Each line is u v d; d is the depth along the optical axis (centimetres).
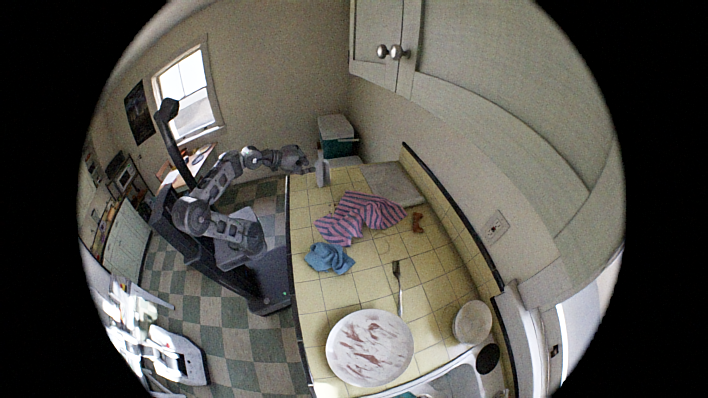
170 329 73.4
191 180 54.0
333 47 126.8
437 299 47.7
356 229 61.6
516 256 33.0
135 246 96.3
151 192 154.9
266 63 121.0
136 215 107.6
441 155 62.6
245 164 46.8
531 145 8.7
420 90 22.4
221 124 150.0
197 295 111.4
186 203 28.5
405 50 20.9
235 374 70.3
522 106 8.5
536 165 8.7
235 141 174.6
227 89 125.0
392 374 31.2
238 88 129.8
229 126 157.7
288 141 199.6
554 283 17.1
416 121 73.2
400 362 33.8
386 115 101.9
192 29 44.6
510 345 25.9
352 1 29.7
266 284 109.8
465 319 41.0
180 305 97.5
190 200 29.6
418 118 70.9
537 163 8.5
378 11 22.8
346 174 88.0
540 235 24.8
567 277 13.2
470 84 13.7
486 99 12.1
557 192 6.8
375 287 51.6
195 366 50.7
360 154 180.2
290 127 186.5
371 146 142.4
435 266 55.8
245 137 176.1
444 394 31.8
